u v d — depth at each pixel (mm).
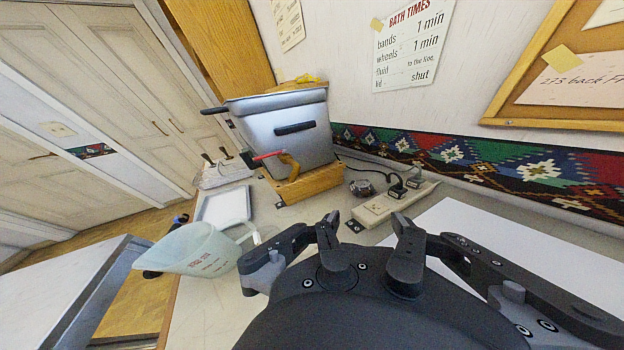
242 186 461
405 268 57
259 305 190
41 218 1398
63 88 1017
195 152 1621
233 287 214
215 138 1644
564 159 202
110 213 1640
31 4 825
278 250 90
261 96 204
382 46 300
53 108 1044
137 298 909
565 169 206
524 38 178
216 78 672
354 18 316
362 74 373
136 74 1140
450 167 327
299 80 453
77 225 1560
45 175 1258
